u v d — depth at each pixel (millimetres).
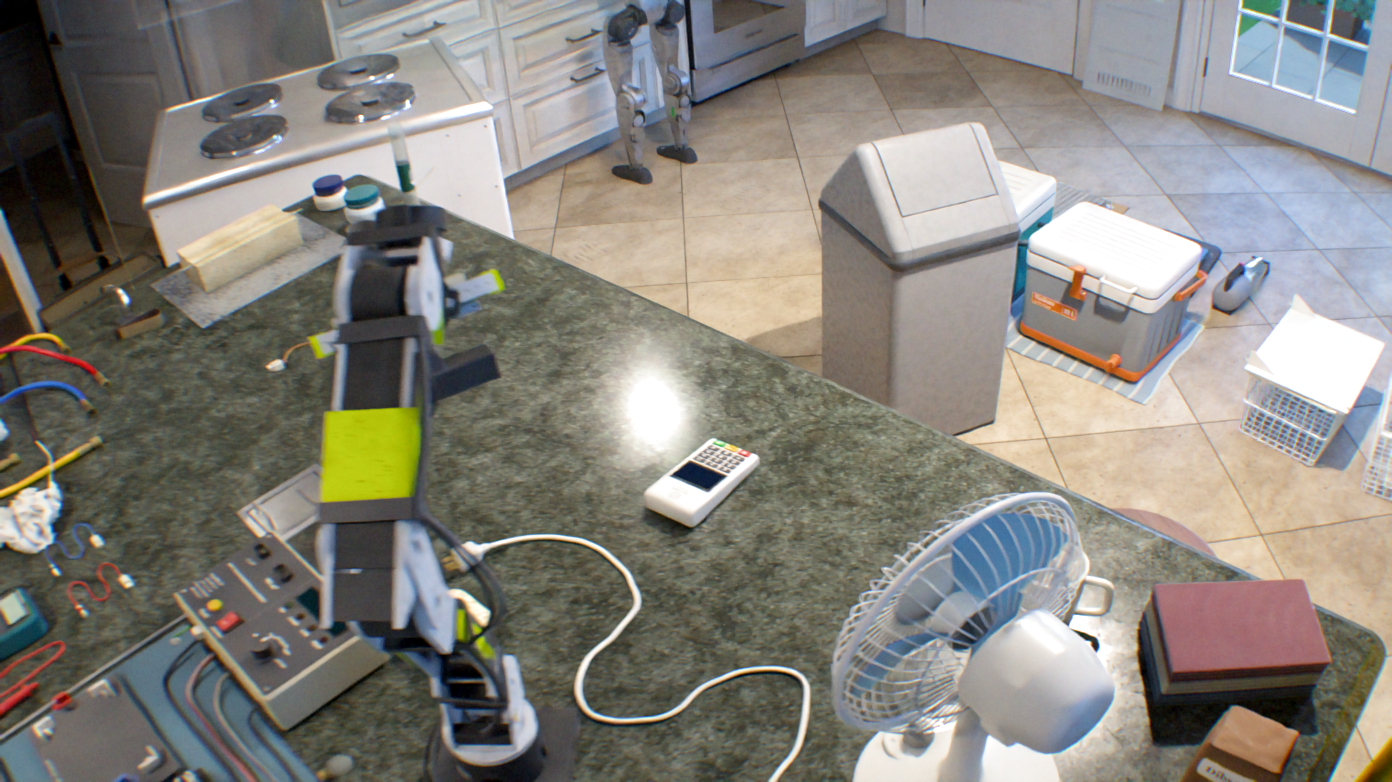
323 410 1590
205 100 2854
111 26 3486
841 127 4464
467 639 854
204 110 2722
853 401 1545
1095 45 4647
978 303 2560
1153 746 1034
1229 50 4264
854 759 1061
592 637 1215
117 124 3823
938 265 2434
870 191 2383
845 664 806
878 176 2373
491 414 1562
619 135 4474
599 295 1810
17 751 1047
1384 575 2279
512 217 3956
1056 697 764
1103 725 1065
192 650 1196
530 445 1501
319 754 1079
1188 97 4519
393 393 774
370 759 1075
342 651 1120
